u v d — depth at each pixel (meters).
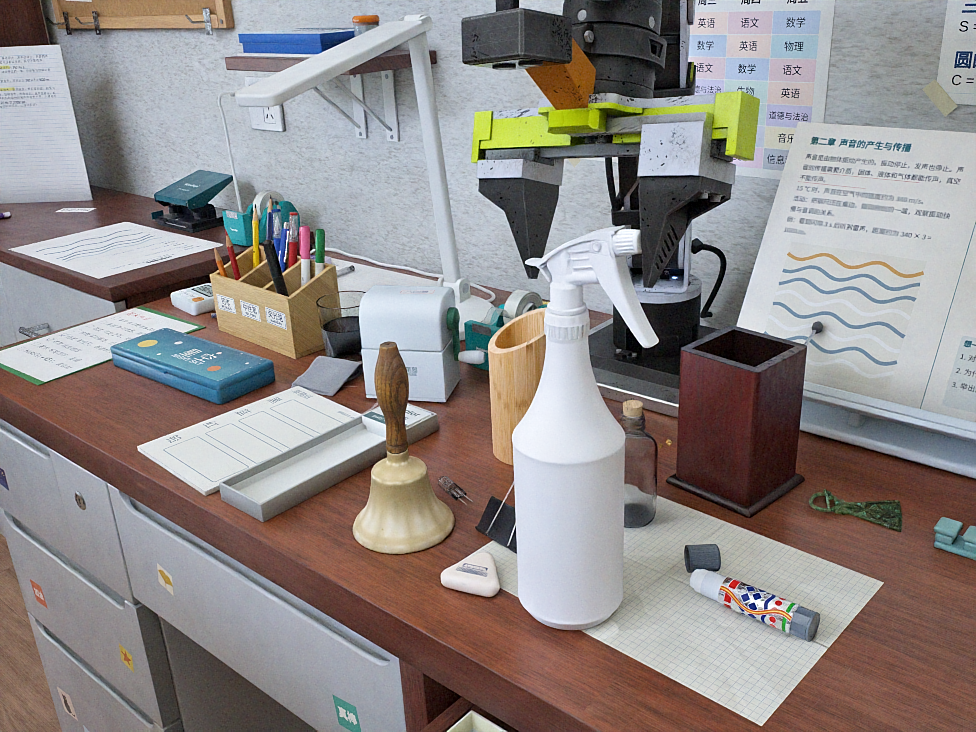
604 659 0.593
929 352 0.801
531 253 0.570
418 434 0.885
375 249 1.485
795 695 0.556
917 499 0.752
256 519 0.767
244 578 0.797
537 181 0.566
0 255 1.518
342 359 1.043
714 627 0.616
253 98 0.839
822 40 0.925
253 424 0.923
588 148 0.541
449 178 1.326
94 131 1.966
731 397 0.719
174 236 1.547
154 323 1.230
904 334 0.816
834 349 0.850
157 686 1.037
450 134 1.298
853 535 0.709
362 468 0.837
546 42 0.462
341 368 1.024
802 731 0.530
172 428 0.935
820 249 0.876
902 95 0.894
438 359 0.941
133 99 1.822
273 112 1.530
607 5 0.507
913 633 0.603
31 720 1.605
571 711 0.552
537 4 1.134
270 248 1.057
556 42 0.468
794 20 0.937
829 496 0.753
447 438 0.888
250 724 1.156
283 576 0.732
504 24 0.454
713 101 0.482
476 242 1.332
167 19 1.627
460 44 1.234
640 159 0.499
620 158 0.857
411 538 0.714
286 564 0.722
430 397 0.960
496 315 1.065
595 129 0.509
